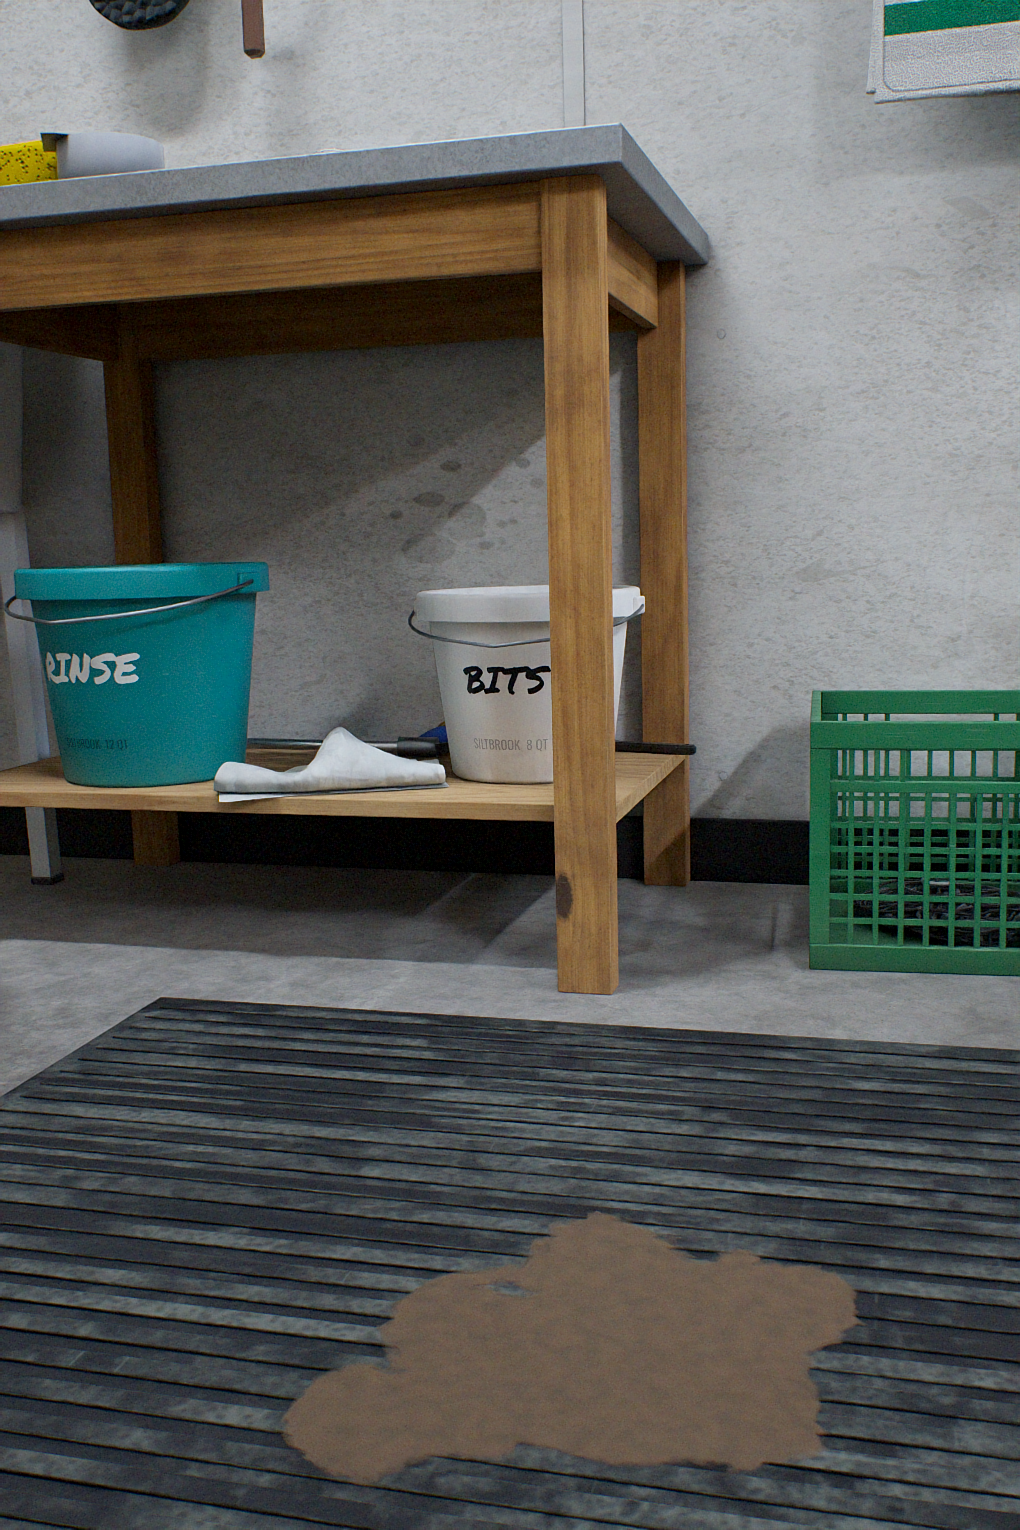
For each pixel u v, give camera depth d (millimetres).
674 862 2066
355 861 2236
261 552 2217
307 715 2235
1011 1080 1296
